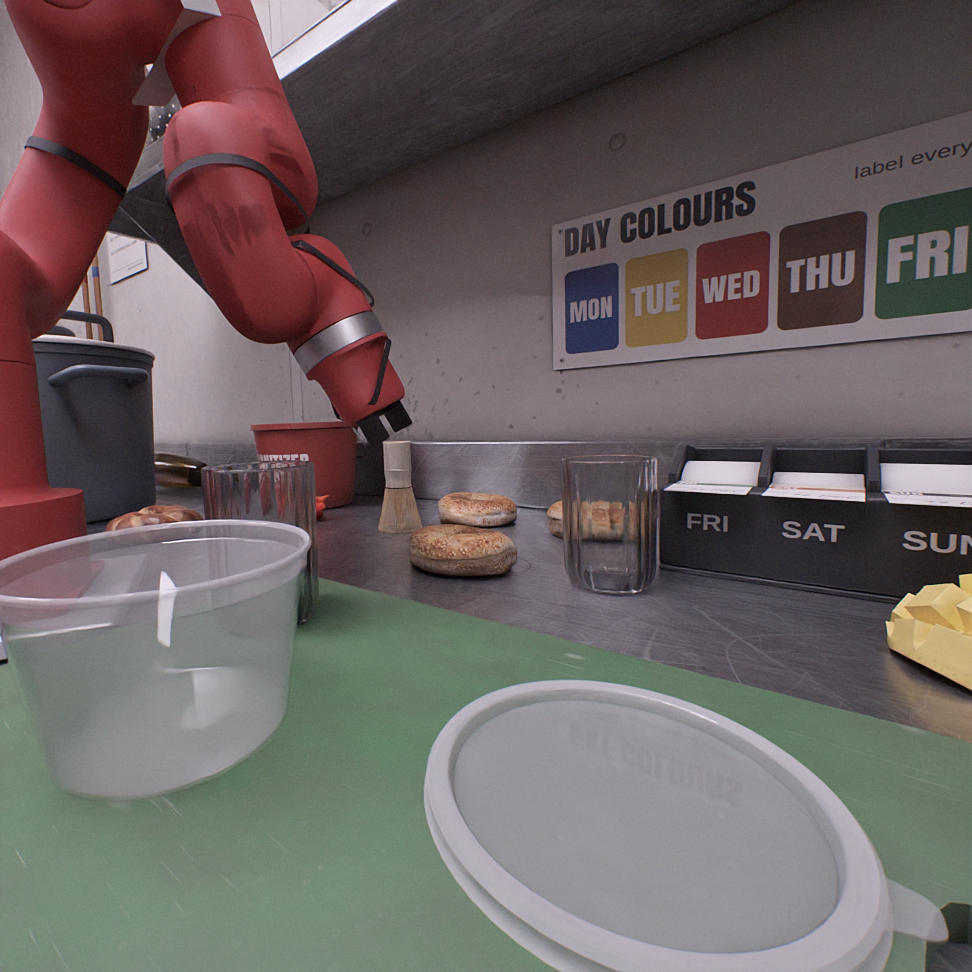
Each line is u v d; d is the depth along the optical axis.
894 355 0.496
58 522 0.350
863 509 0.333
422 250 0.816
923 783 0.160
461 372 0.793
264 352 1.082
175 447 1.309
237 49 0.359
